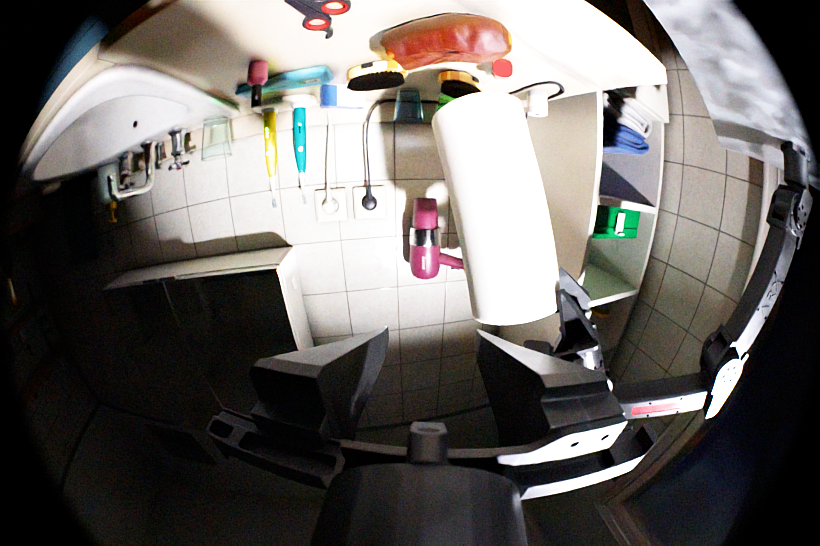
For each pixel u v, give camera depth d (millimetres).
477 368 967
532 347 370
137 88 119
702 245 378
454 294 802
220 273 471
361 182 613
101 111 170
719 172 275
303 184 510
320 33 198
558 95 364
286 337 564
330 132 514
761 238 169
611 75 220
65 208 249
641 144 444
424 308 798
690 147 348
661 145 423
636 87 326
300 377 70
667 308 513
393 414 974
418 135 595
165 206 487
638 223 550
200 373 546
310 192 593
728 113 96
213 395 584
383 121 550
